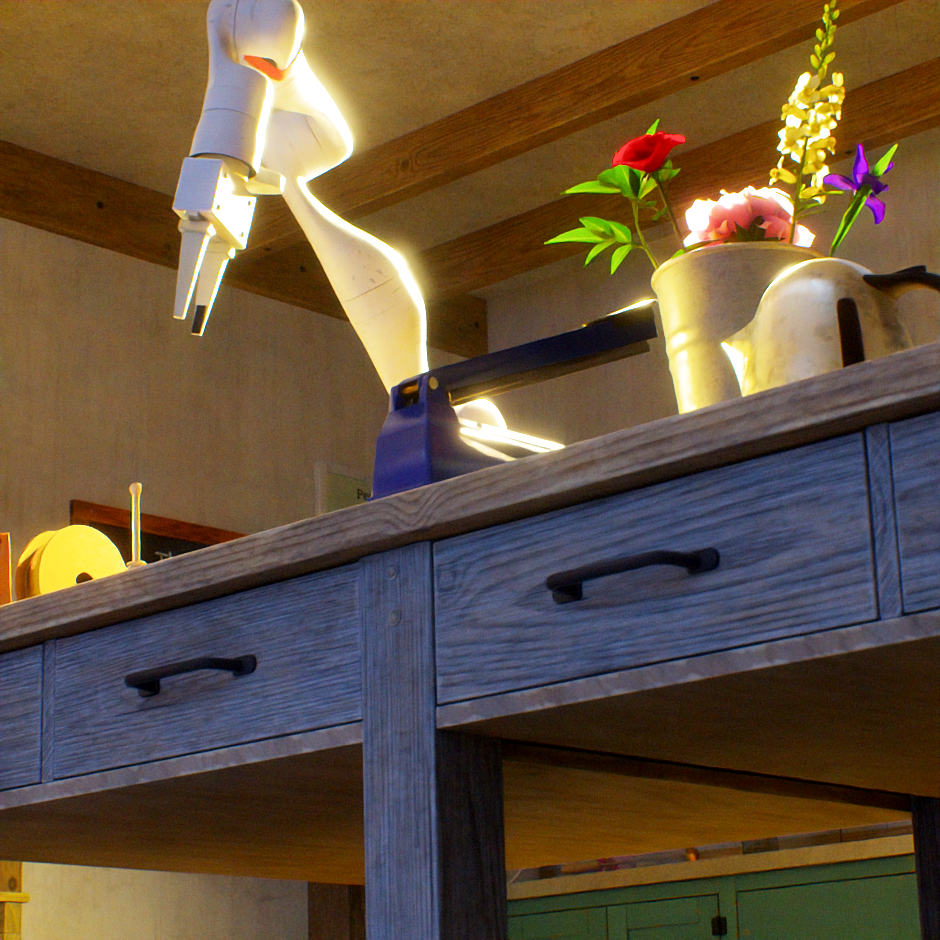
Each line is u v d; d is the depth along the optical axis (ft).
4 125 18.409
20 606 7.935
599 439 6.237
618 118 18.631
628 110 17.380
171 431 19.501
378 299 9.331
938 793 8.325
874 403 5.639
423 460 6.792
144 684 7.470
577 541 6.373
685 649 6.046
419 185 18.651
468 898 6.575
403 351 9.434
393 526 6.731
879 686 6.172
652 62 17.037
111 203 19.378
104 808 8.044
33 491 18.320
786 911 16.604
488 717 6.488
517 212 20.500
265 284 20.493
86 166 19.239
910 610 5.593
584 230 8.426
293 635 7.109
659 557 5.984
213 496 19.692
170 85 17.794
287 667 7.102
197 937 18.580
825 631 5.790
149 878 18.354
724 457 6.026
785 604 5.850
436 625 6.691
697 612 6.040
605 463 6.207
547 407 21.841
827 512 5.811
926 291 19.111
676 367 8.050
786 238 8.629
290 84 8.639
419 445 6.816
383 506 6.775
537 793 8.006
